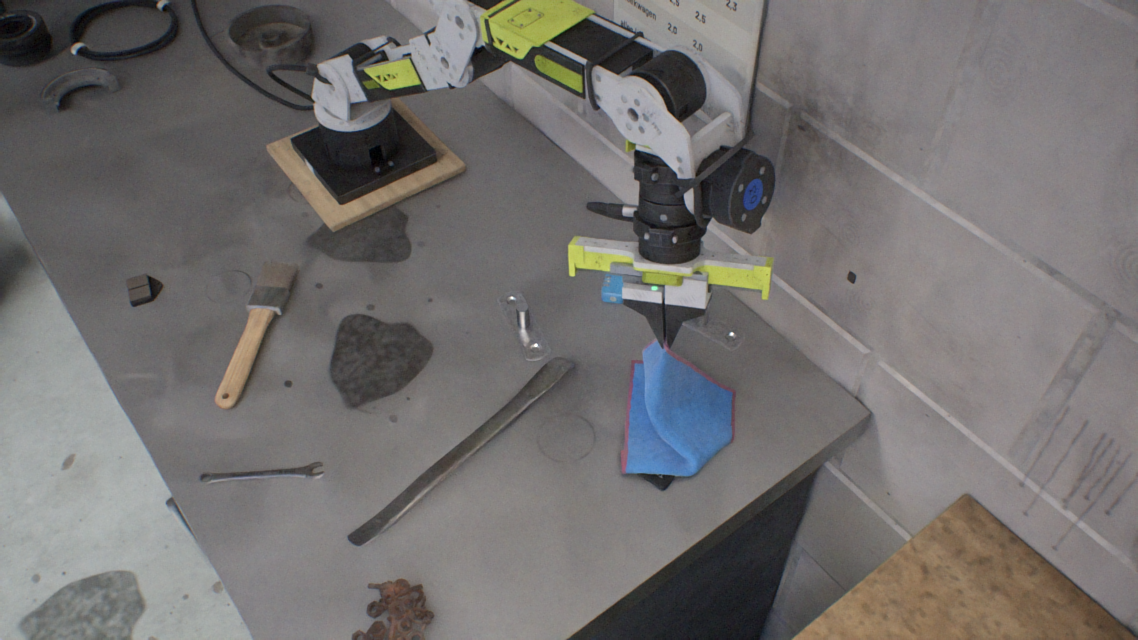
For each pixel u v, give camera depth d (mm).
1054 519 862
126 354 1068
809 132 876
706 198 781
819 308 1002
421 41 945
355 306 1108
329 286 1128
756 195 784
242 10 1509
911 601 868
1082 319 732
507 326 1084
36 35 1400
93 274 1148
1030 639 844
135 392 1034
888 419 989
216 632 1780
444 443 985
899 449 999
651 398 943
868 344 965
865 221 874
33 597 1831
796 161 910
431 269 1143
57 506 1957
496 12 842
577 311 1096
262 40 1417
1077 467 808
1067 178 683
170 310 1109
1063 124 665
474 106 1342
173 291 1128
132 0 1510
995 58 683
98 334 1088
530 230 1182
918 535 910
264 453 981
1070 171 678
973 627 852
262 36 1428
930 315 864
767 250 1027
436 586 885
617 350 1059
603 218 1193
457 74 924
